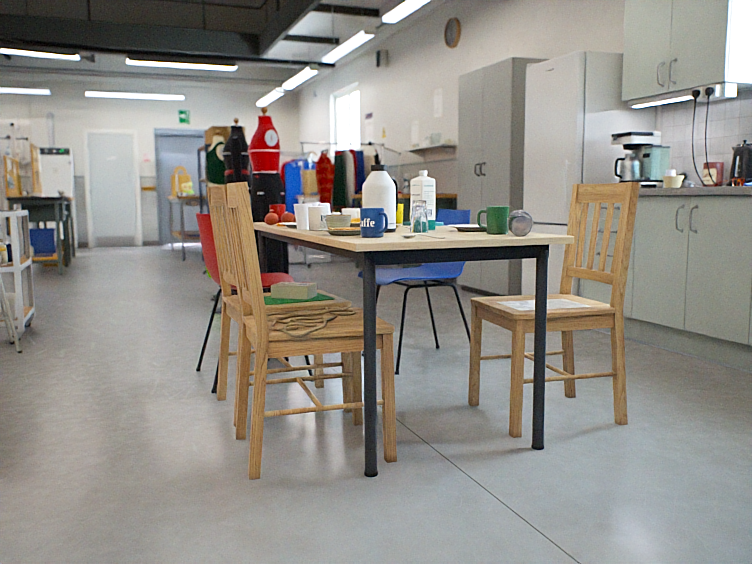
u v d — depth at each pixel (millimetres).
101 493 2025
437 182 7659
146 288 6639
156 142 12412
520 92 5343
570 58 4325
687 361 3576
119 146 12215
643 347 3912
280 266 5159
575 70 4285
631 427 2567
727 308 3371
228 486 2068
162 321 4851
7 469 2211
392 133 8822
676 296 3677
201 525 1823
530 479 2103
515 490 2025
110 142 12155
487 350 3865
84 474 2166
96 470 2197
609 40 4912
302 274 7748
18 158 11550
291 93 13202
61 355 3818
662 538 1736
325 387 3137
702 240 3494
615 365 2567
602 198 2696
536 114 4703
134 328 4597
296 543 1724
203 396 3009
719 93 3664
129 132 12231
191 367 3526
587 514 1870
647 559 1636
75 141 11947
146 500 1976
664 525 1804
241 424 2462
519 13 5967
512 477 2119
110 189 12242
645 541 1722
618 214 4070
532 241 2172
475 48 6714
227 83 12687
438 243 2054
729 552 1666
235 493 2019
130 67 12129
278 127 13186
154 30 10908
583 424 2604
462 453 2320
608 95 4366
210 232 3045
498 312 2537
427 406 2842
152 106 12332
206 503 1954
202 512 1898
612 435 2483
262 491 2031
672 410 2765
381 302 5650
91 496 2005
